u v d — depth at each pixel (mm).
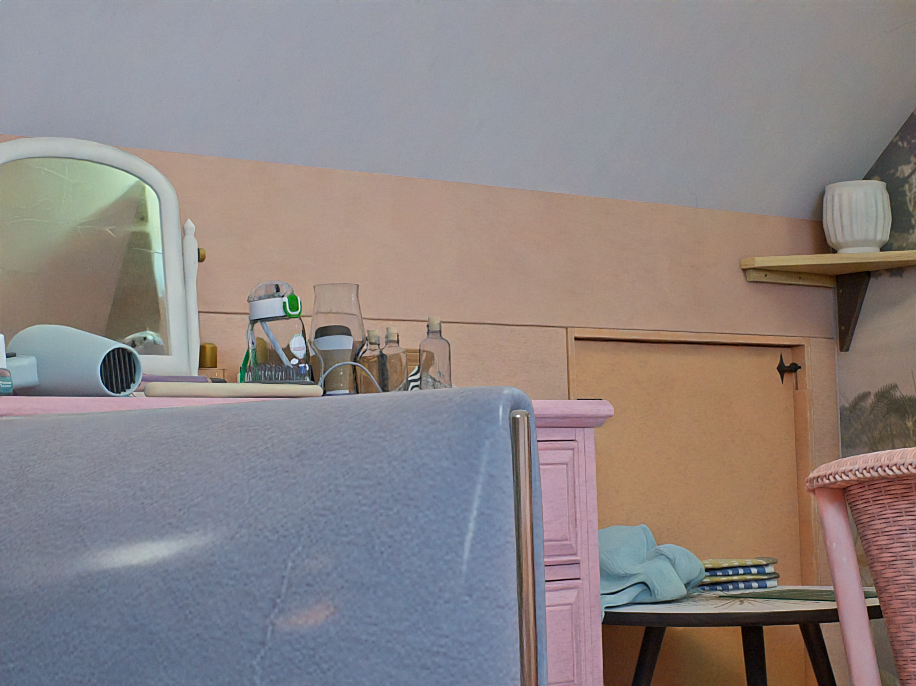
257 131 2676
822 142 3374
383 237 2863
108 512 959
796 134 3317
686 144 3184
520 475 886
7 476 1035
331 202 2803
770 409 3473
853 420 3531
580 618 2356
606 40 2889
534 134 2974
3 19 2321
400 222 2888
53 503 986
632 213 3228
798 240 3518
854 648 2167
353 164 2824
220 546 912
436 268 2928
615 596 2727
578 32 2845
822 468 2158
